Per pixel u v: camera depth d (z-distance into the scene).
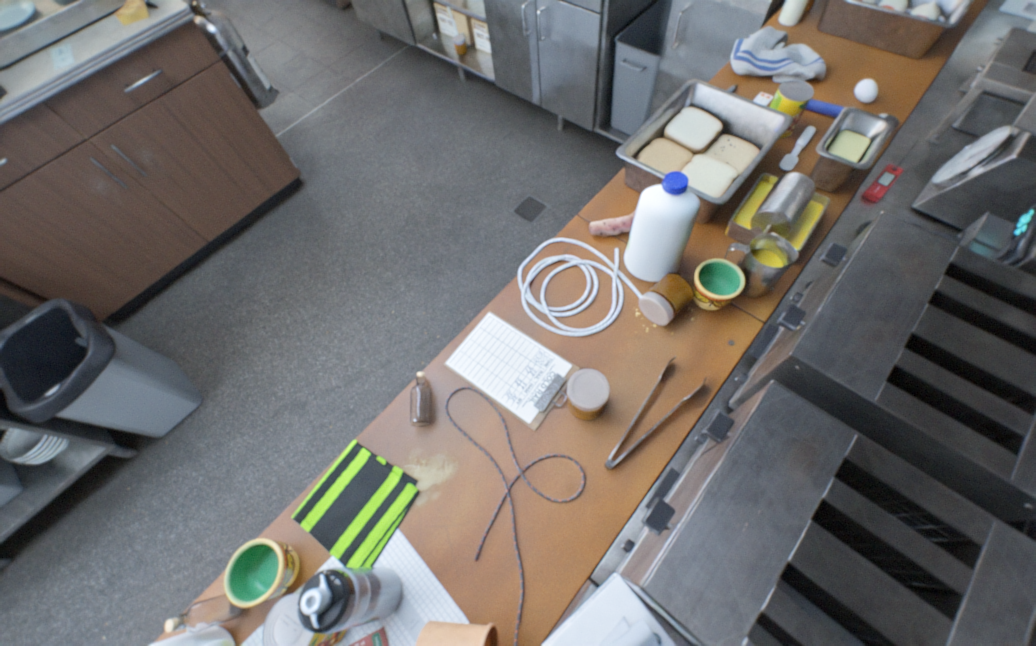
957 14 1.066
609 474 0.734
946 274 0.603
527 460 0.756
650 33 1.994
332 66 2.915
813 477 0.478
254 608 0.687
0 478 1.498
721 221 0.958
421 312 1.952
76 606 1.514
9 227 1.554
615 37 1.837
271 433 1.747
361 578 0.571
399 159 2.432
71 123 1.526
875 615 0.418
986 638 0.403
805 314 0.605
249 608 0.687
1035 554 0.429
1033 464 0.466
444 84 2.716
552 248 0.964
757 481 0.481
